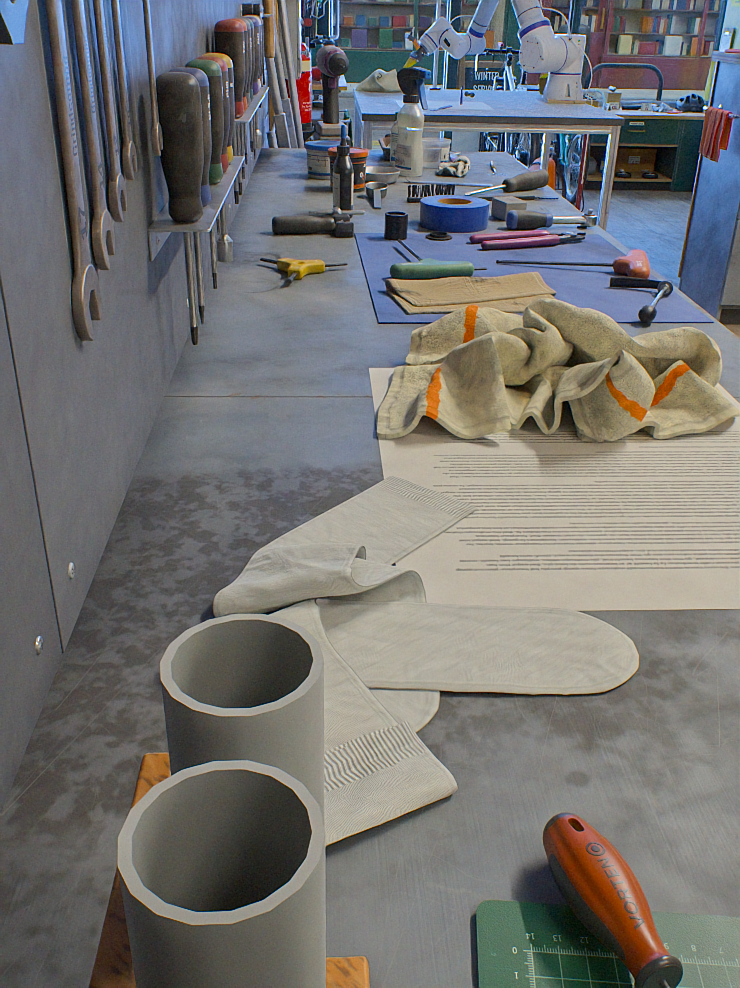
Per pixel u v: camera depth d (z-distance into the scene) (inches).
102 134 21.37
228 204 50.87
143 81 26.39
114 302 22.54
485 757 16.88
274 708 8.09
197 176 27.03
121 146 23.41
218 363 34.83
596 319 31.35
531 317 31.83
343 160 57.39
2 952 13.22
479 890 14.34
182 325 33.66
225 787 7.53
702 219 164.86
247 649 9.42
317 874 6.70
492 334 30.20
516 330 32.04
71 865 14.57
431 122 154.79
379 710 17.68
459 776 16.45
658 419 30.22
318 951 7.11
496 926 13.65
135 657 19.20
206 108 28.27
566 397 28.61
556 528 24.35
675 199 267.69
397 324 39.59
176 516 24.47
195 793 7.46
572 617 20.67
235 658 9.45
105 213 20.47
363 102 169.80
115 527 23.89
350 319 40.06
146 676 18.67
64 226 18.15
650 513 25.20
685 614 21.03
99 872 14.47
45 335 16.86
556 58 170.64
